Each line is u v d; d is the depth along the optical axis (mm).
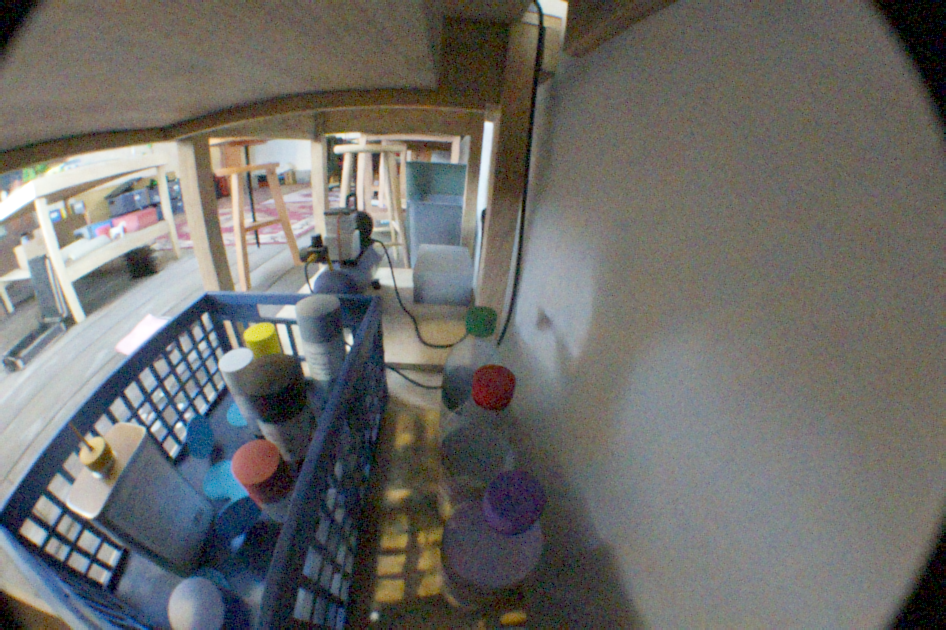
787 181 68
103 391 198
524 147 363
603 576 171
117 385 221
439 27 210
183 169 335
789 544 52
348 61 184
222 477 318
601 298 239
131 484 155
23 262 664
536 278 421
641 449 167
